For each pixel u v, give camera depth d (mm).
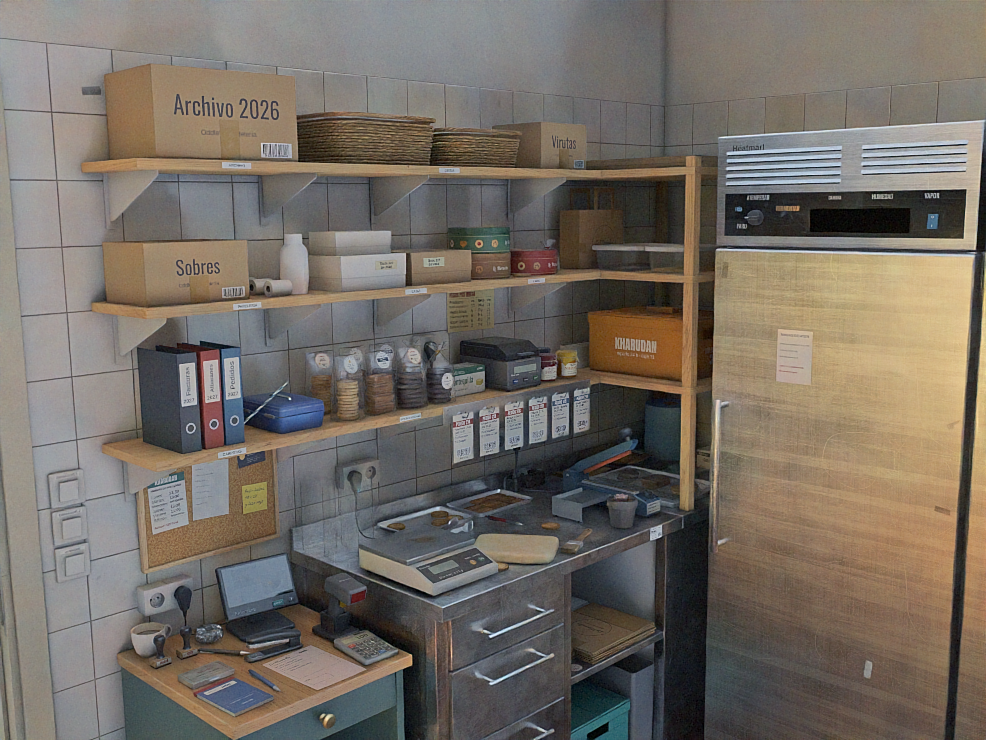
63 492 2399
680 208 3923
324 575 2809
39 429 2360
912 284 2604
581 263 3455
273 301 2449
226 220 2644
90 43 2353
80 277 2391
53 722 2440
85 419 2434
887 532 2730
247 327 2721
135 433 2529
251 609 2638
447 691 2539
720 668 3160
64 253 2358
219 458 2389
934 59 3205
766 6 3579
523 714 2741
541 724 2800
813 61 3483
